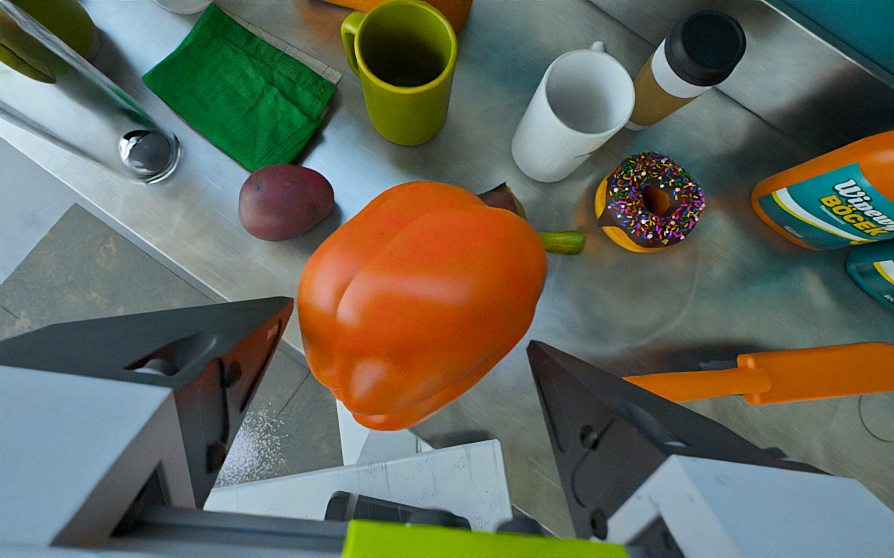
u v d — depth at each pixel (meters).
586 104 0.354
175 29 0.384
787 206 0.362
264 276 0.359
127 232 1.197
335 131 0.381
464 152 0.386
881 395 0.382
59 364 0.053
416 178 0.380
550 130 0.305
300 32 0.391
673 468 0.063
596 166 0.393
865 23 0.310
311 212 0.318
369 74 0.282
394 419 0.107
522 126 0.350
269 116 0.361
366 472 0.312
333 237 0.108
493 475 0.317
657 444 0.069
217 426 0.073
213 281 0.356
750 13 0.338
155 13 0.384
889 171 0.286
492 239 0.097
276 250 0.363
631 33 0.414
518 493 0.350
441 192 0.111
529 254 0.098
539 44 0.406
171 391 0.051
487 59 0.400
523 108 0.396
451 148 0.386
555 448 0.100
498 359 0.115
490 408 0.357
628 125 0.393
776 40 0.343
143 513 0.050
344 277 0.098
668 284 0.383
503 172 0.386
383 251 0.099
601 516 0.076
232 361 0.072
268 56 0.372
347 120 0.383
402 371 0.092
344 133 0.381
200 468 0.066
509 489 0.350
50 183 1.200
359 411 0.099
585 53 0.303
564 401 0.100
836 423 0.376
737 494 0.059
